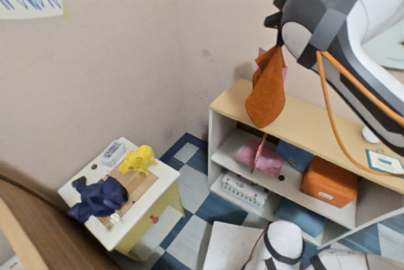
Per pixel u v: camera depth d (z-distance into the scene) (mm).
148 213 723
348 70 173
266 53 512
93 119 779
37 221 434
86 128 763
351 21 161
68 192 710
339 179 786
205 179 1390
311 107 800
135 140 1089
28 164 591
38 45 492
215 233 781
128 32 737
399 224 1112
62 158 703
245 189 1134
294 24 187
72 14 528
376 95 166
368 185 784
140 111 1030
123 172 665
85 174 780
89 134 789
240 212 1212
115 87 816
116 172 794
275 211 1088
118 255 978
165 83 1110
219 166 1238
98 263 536
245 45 848
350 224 745
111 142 930
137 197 716
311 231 980
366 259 291
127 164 663
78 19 547
